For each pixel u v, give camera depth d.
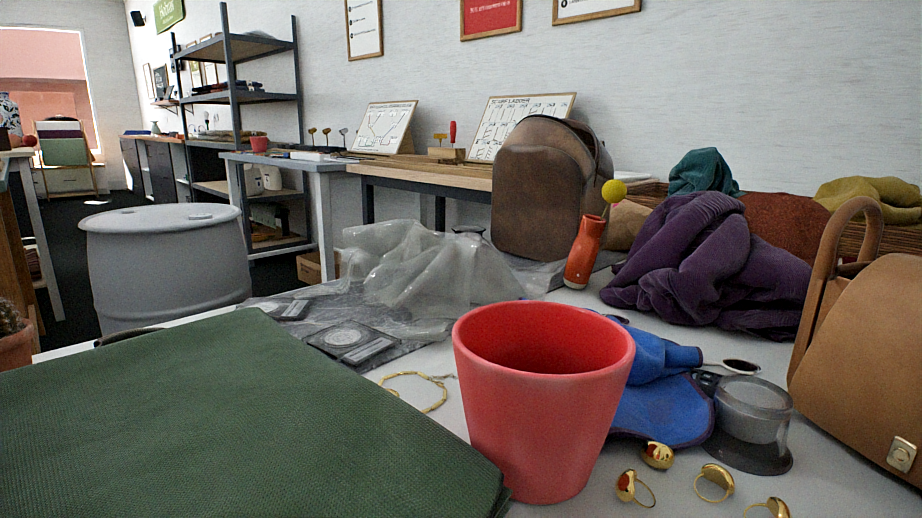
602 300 0.579
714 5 1.362
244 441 0.253
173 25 5.209
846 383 0.293
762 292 0.477
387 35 2.485
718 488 0.271
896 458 0.261
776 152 1.321
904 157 1.120
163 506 0.207
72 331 2.196
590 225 0.590
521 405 0.226
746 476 0.280
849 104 1.181
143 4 6.018
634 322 0.513
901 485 0.267
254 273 3.148
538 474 0.243
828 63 1.196
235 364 0.336
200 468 0.231
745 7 1.306
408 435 0.259
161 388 0.304
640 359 0.359
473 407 0.251
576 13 1.676
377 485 0.228
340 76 2.890
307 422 0.272
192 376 0.317
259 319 0.402
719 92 1.399
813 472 0.283
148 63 6.271
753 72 1.324
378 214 2.871
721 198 0.535
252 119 4.028
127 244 1.258
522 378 0.219
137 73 6.970
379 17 2.472
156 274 1.288
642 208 0.788
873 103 1.145
